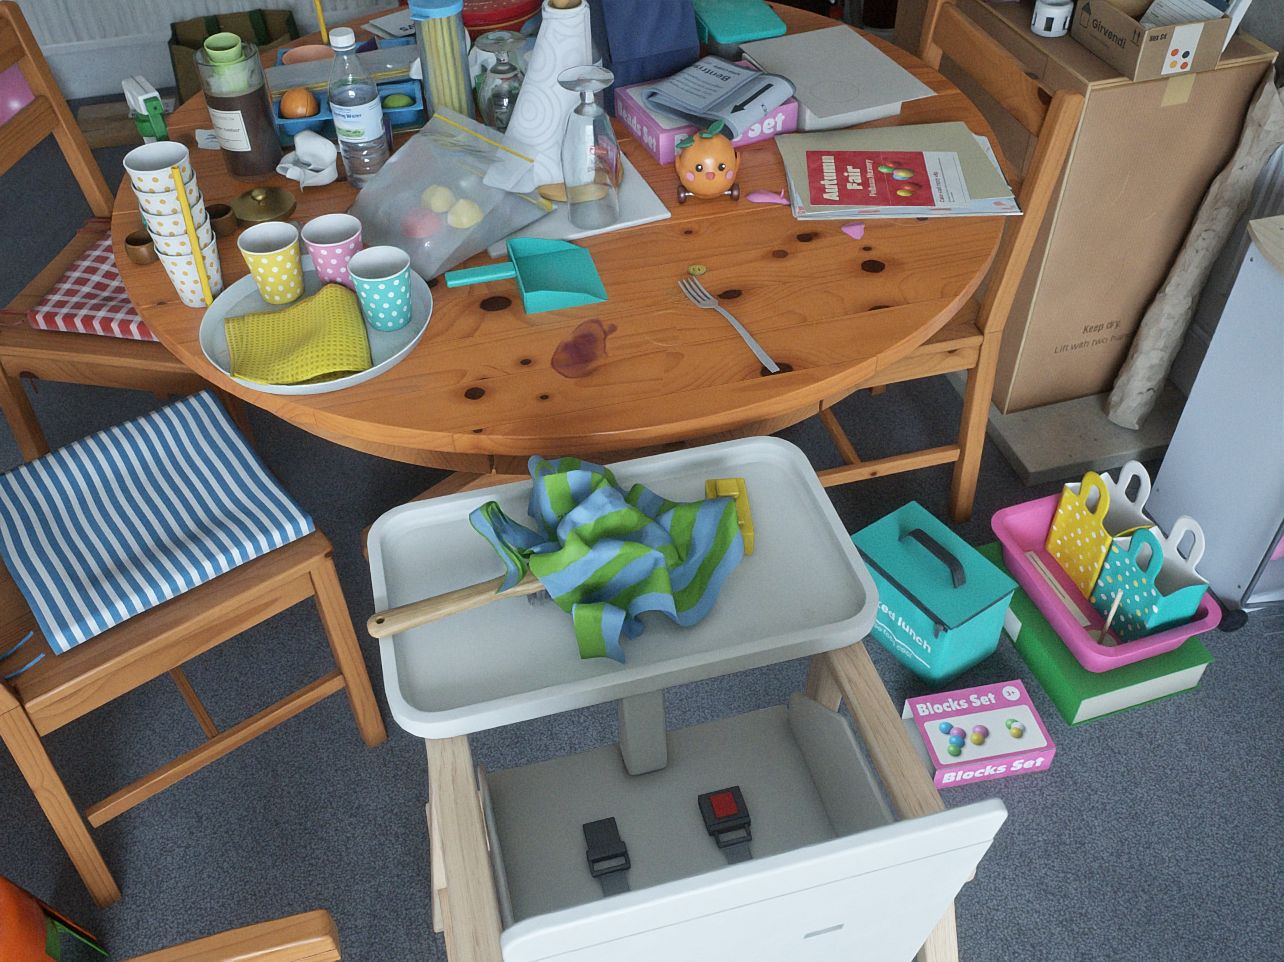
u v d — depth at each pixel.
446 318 1.377
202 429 1.666
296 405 1.268
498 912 0.871
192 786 1.791
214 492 1.584
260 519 1.531
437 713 0.966
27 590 1.449
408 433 1.237
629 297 1.400
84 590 1.449
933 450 2.030
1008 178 1.744
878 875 0.752
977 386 1.921
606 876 1.068
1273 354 1.776
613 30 1.658
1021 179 1.722
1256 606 1.922
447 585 1.094
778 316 1.365
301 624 2.020
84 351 1.860
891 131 1.654
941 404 2.411
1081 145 1.915
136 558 1.497
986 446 2.314
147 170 1.323
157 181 1.276
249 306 1.397
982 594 1.810
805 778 1.144
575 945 0.702
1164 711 1.852
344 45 1.468
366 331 1.348
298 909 1.643
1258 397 1.826
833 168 1.580
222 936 1.027
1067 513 1.923
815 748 1.109
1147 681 1.816
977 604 1.795
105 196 2.144
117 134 3.289
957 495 2.111
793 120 1.671
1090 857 1.674
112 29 3.372
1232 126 1.980
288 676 1.940
